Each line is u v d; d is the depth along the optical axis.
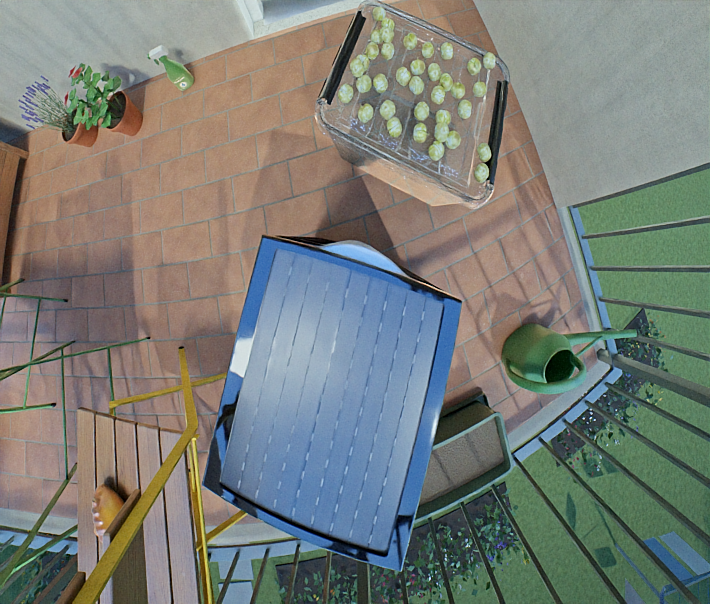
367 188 0.961
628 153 0.555
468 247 0.869
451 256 0.861
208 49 1.156
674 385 0.370
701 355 0.321
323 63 1.154
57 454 0.491
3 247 0.728
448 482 0.487
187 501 0.279
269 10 1.263
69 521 0.406
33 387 0.570
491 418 0.533
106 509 0.228
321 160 1.002
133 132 1.014
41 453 0.478
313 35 1.208
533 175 0.952
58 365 0.626
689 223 0.382
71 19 0.725
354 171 0.985
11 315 0.665
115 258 0.830
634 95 0.521
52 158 0.979
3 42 0.621
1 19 0.563
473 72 0.673
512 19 1.014
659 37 0.427
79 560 0.197
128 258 0.835
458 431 0.542
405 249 0.879
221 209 0.930
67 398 0.583
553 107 0.861
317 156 1.008
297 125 1.054
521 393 0.651
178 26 0.987
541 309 0.758
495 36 1.159
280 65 1.155
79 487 0.253
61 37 0.752
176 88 1.124
